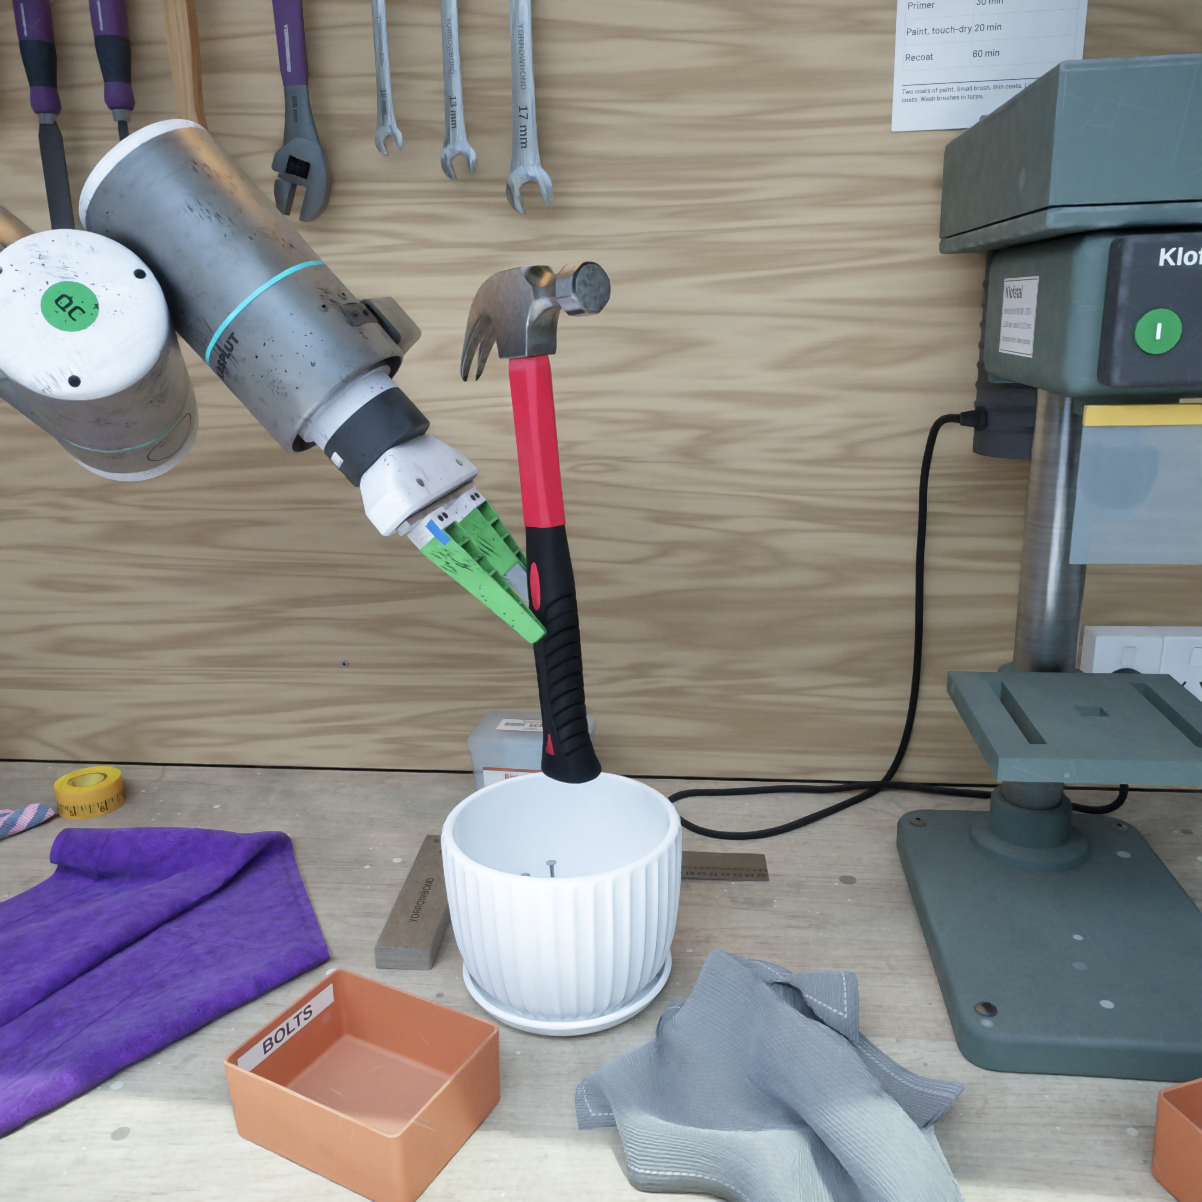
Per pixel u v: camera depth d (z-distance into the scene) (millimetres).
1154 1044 628
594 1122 615
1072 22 830
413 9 888
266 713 1096
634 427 965
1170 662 931
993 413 830
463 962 739
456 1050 644
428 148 918
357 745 1094
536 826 790
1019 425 816
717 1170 548
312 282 622
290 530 1035
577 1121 617
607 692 1043
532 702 1056
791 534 975
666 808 724
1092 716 701
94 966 774
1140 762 634
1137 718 696
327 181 901
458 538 652
